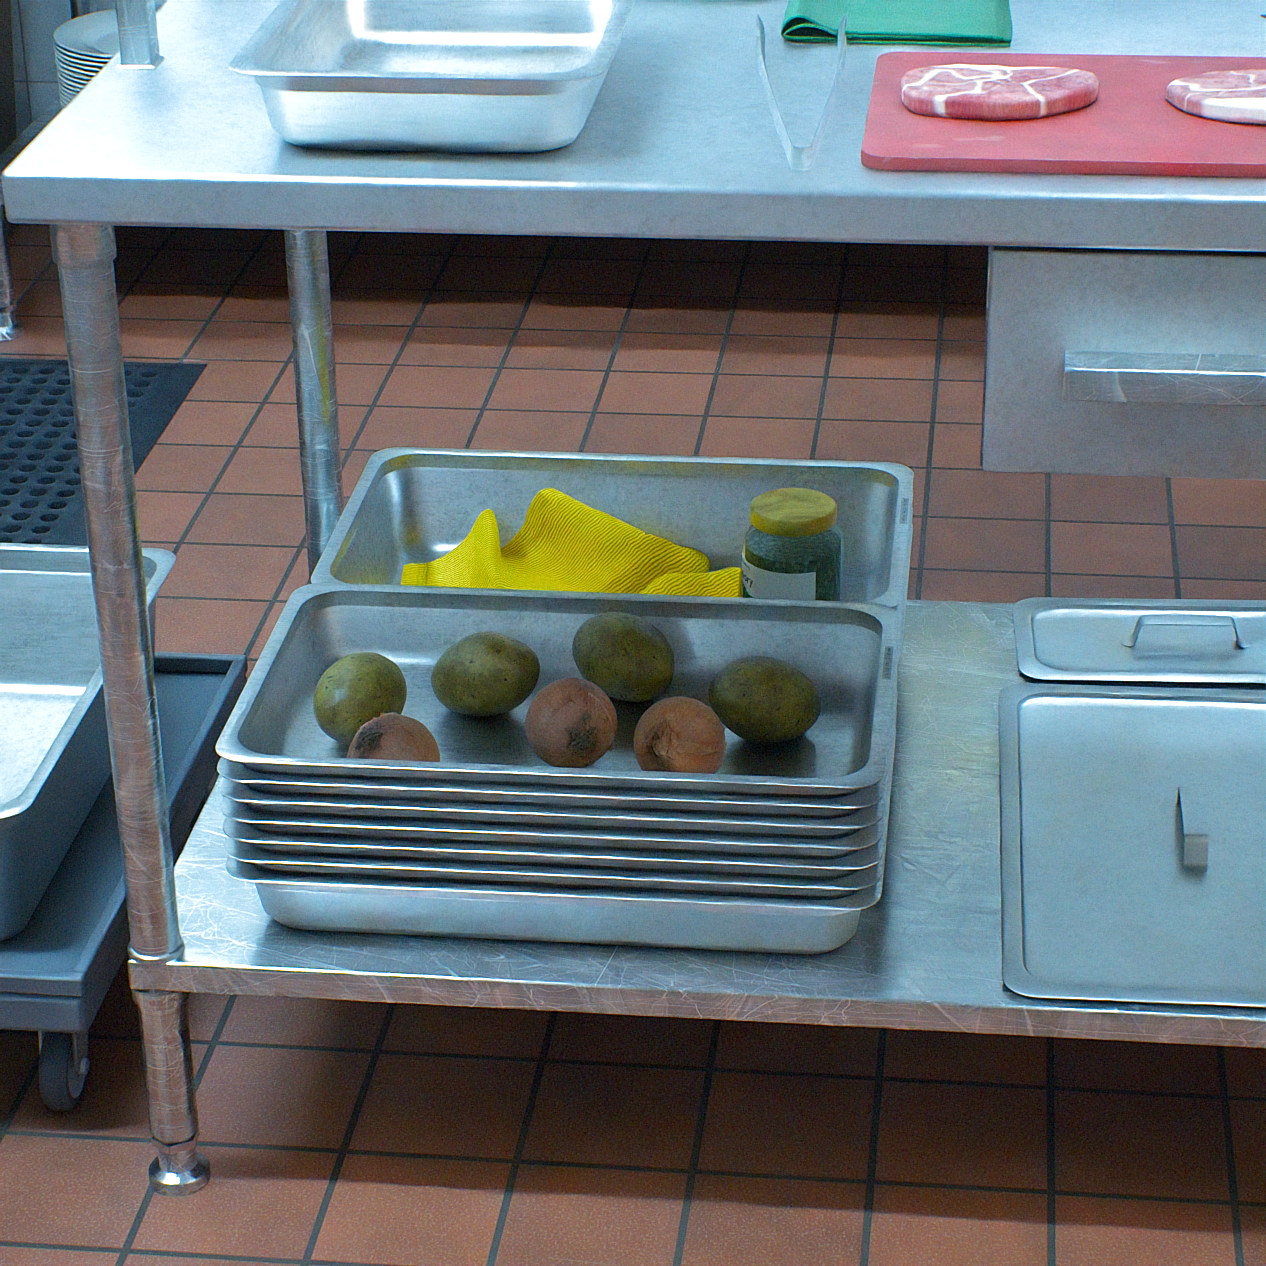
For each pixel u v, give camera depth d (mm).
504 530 3004
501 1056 2731
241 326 4384
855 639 2625
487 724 2578
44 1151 2616
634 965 2443
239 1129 2640
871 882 2391
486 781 2393
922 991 2402
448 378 4191
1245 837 2604
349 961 2456
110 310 2218
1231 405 2114
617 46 2328
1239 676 2858
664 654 2578
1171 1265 2453
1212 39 2379
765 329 4337
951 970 2429
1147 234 2058
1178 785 2686
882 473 2935
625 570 2907
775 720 2502
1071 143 2114
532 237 4707
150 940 2450
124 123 2231
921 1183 2555
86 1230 2518
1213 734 2768
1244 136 2121
